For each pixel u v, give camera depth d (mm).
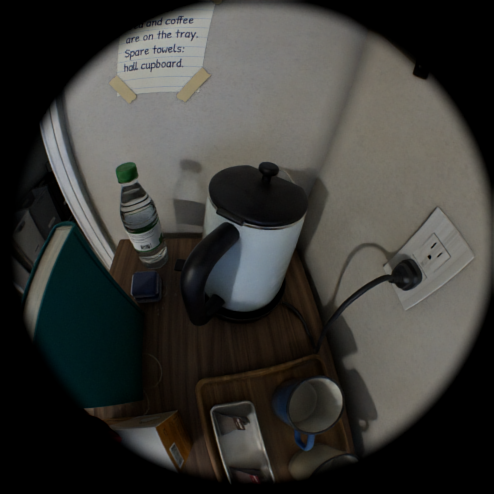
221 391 220
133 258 349
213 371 244
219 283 248
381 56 142
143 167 296
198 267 144
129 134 241
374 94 188
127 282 311
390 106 169
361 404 206
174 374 227
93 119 195
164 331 270
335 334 316
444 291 125
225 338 285
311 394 227
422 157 145
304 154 337
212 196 180
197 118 253
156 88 197
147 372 217
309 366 264
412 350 151
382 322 210
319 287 384
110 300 172
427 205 149
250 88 229
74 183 254
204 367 245
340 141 292
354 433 190
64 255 100
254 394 224
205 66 189
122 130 231
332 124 290
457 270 109
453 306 110
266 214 171
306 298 362
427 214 150
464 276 102
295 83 227
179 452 102
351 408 225
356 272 274
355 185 270
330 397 190
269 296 280
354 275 279
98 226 356
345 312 294
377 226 230
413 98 129
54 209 903
